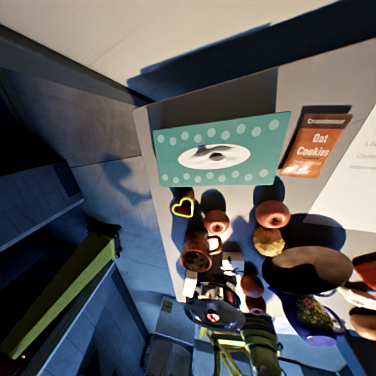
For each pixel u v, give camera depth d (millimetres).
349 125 250
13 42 161
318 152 261
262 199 347
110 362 1765
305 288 394
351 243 344
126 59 261
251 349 567
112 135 1097
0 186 896
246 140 247
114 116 1027
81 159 1271
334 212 320
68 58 225
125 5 158
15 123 1265
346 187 292
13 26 155
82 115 1081
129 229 1543
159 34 215
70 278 1146
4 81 1107
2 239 895
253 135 241
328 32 322
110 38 202
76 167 1327
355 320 420
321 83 235
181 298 641
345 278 340
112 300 1847
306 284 396
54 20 158
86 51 218
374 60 211
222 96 274
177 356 1641
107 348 1725
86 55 227
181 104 296
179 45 253
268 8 209
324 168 288
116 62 264
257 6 201
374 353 601
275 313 531
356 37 384
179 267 543
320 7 231
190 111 298
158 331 1644
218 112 287
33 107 1150
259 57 380
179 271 554
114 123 1050
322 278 378
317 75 232
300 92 246
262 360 524
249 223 385
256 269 454
